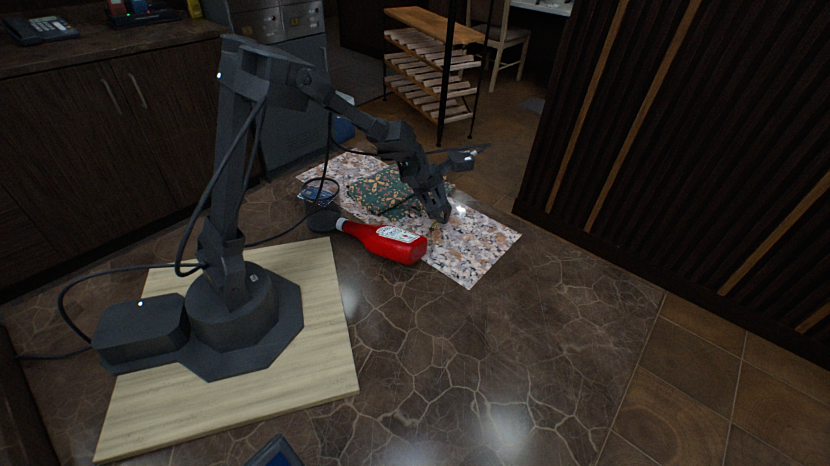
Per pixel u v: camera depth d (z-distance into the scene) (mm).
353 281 725
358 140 2759
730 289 1586
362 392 563
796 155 1248
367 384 573
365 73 3818
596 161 1732
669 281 1745
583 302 708
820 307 1410
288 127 2203
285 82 425
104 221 1661
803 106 1190
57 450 490
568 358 619
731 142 1347
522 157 2664
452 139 2826
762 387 1427
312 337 613
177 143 1747
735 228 1466
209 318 539
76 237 1606
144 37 1524
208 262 543
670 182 1540
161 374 557
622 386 586
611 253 1874
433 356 612
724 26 1214
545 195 1986
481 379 586
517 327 660
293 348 597
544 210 2016
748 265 1497
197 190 1929
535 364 608
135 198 1716
